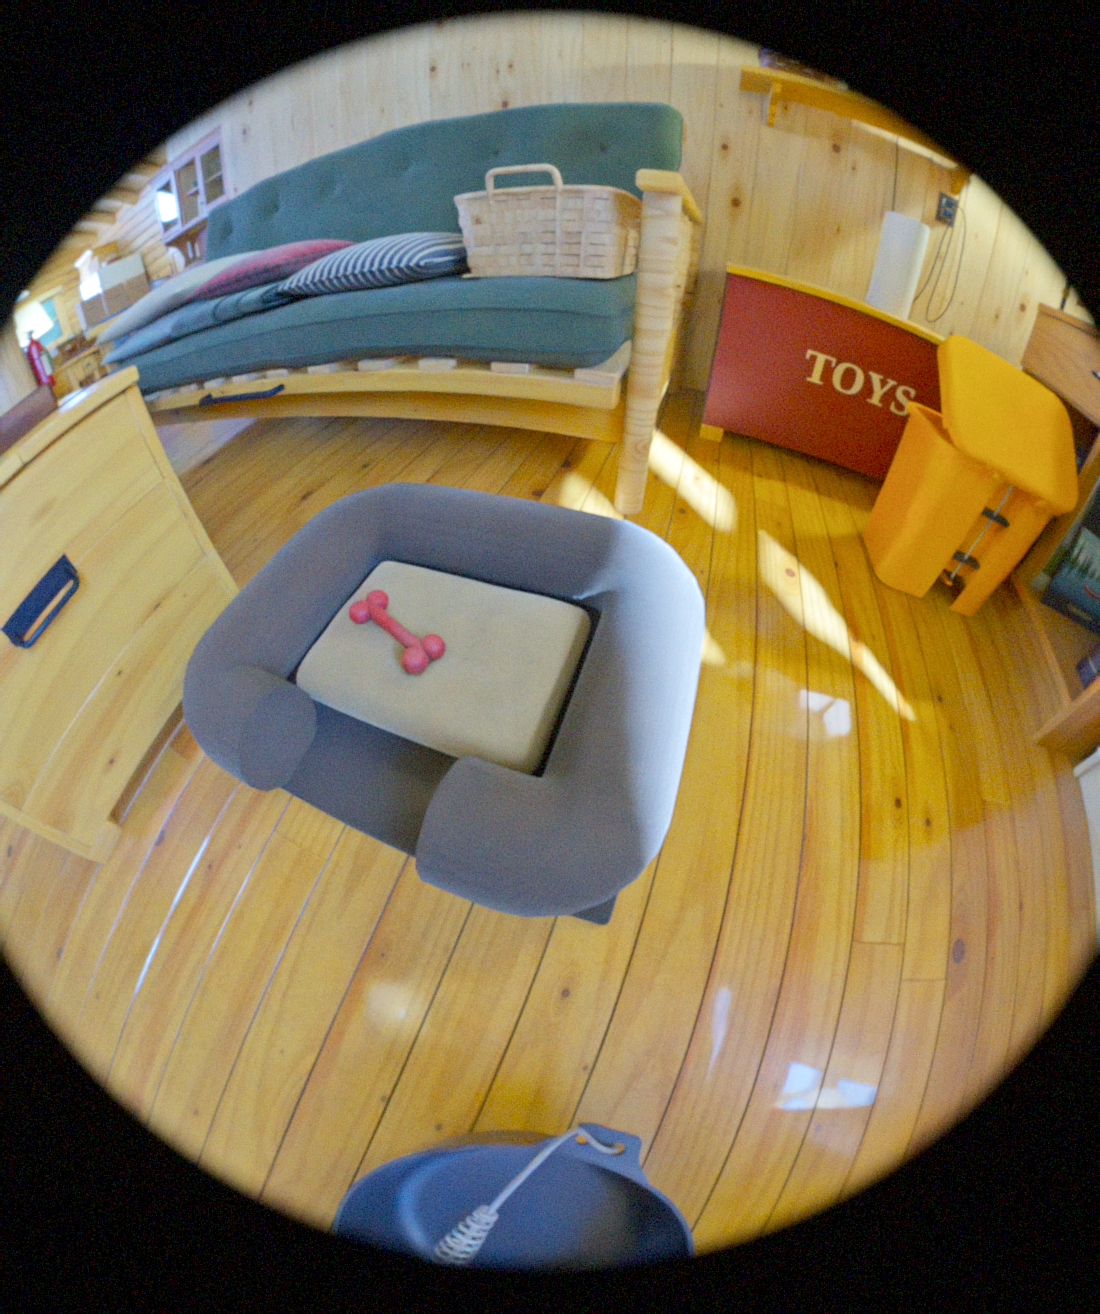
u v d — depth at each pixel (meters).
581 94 0.645
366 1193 0.156
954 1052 0.232
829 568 0.768
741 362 0.900
